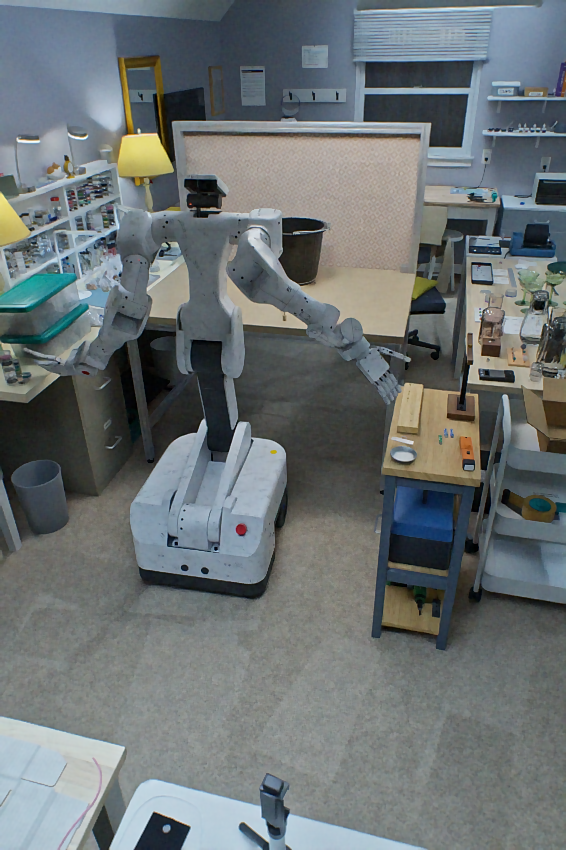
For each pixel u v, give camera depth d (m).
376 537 2.670
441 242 4.116
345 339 1.853
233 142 3.057
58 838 0.991
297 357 4.216
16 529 2.607
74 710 1.996
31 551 2.630
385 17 4.807
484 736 1.899
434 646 2.185
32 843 0.986
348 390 3.804
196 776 1.809
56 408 2.716
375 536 2.676
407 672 2.096
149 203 3.854
